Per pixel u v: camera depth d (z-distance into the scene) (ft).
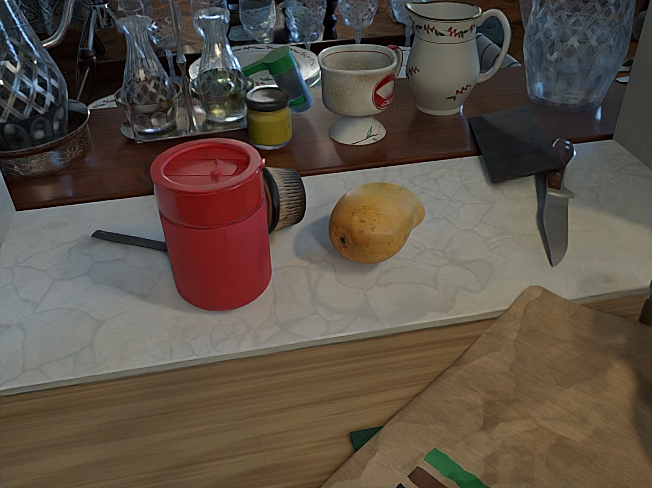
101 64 4.314
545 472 1.251
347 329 1.604
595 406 1.378
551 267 1.787
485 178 2.202
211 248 1.514
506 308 1.656
